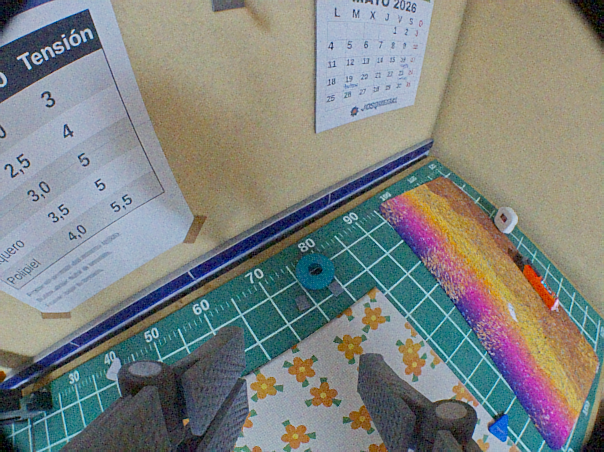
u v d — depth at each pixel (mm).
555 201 326
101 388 242
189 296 356
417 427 63
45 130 119
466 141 481
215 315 334
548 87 242
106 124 159
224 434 76
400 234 412
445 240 400
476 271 356
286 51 219
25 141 110
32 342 214
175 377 67
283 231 442
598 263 261
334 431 231
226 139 260
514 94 311
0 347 172
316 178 411
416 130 503
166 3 119
